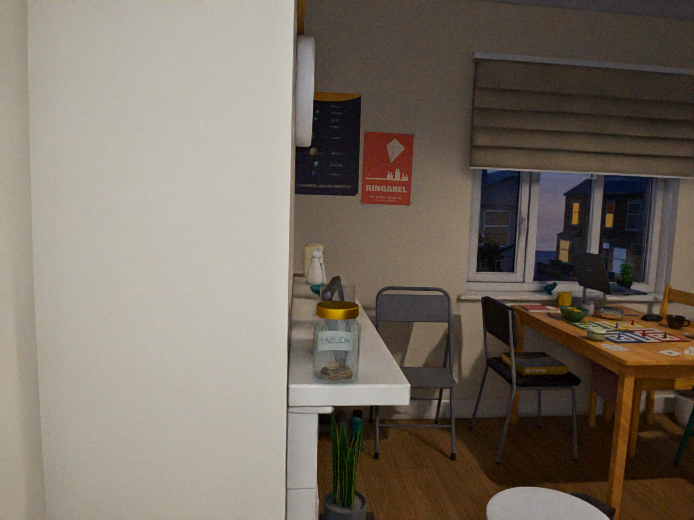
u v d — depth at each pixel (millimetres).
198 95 645
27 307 635
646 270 3320
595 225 3229
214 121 650
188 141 650
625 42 2983
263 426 702
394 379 778
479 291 3180
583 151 2950
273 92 654
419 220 2980
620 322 2601
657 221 3269
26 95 619
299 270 2944
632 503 2230
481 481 2400
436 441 2807
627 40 2983
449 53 2889
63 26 619
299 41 1179
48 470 680
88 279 657
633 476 2464
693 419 2517
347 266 2969
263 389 696
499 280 3223
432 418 3113
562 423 3082
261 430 703
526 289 3231
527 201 3183
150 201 654
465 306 3067
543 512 1178
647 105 2943
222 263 672
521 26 2911
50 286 653
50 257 649
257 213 669
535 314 2762
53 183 639
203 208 661
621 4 2943
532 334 3131
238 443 701
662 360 1959
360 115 2878
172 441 692
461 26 2878
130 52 631
